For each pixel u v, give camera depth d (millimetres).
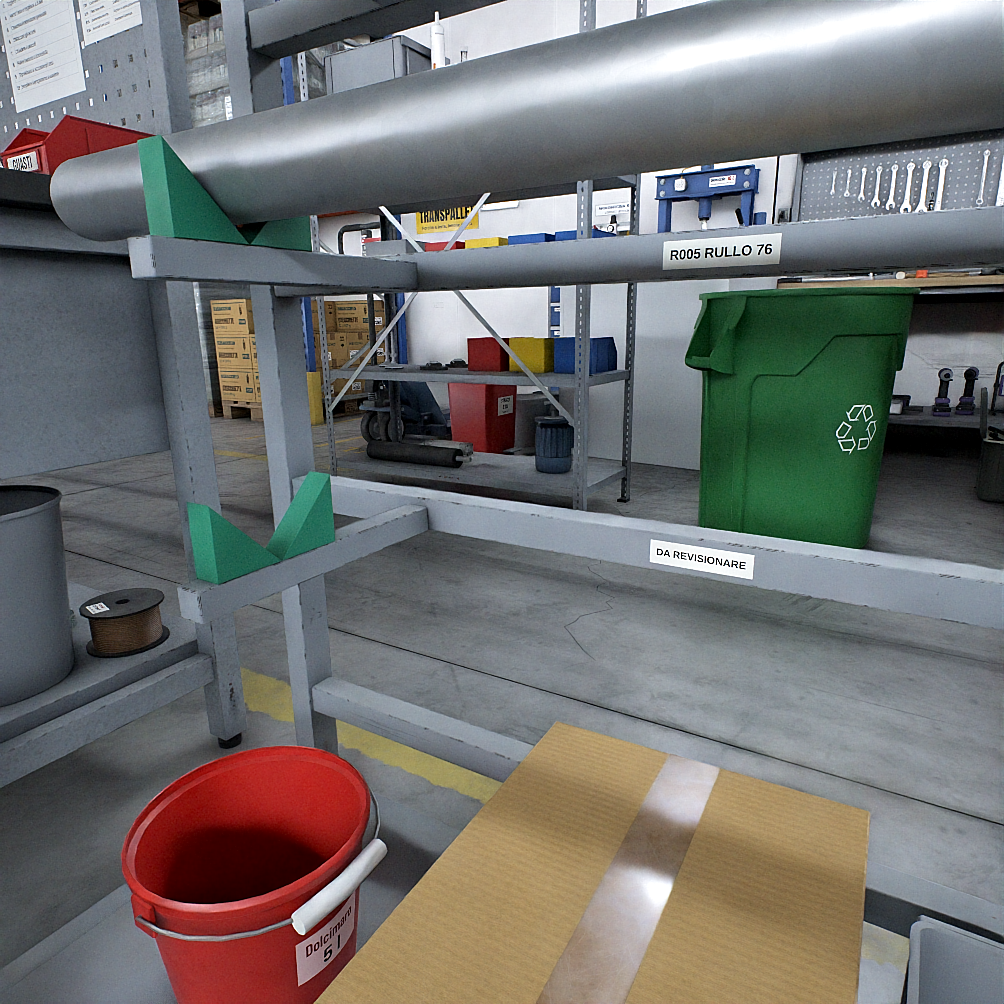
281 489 960
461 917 492
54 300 905
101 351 964
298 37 784
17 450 889
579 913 494
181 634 1170
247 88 828
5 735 918
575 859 543
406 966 455
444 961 458
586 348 2265
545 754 675
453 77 414
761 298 1936
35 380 897
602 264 654
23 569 935
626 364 2659
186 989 606
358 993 437
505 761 863
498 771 873
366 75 2548
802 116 330
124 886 849
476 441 3591
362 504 892
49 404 915
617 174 405
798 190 4077
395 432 3337
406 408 4070
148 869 651
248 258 578
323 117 466
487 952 464
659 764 658
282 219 603
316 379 4927
